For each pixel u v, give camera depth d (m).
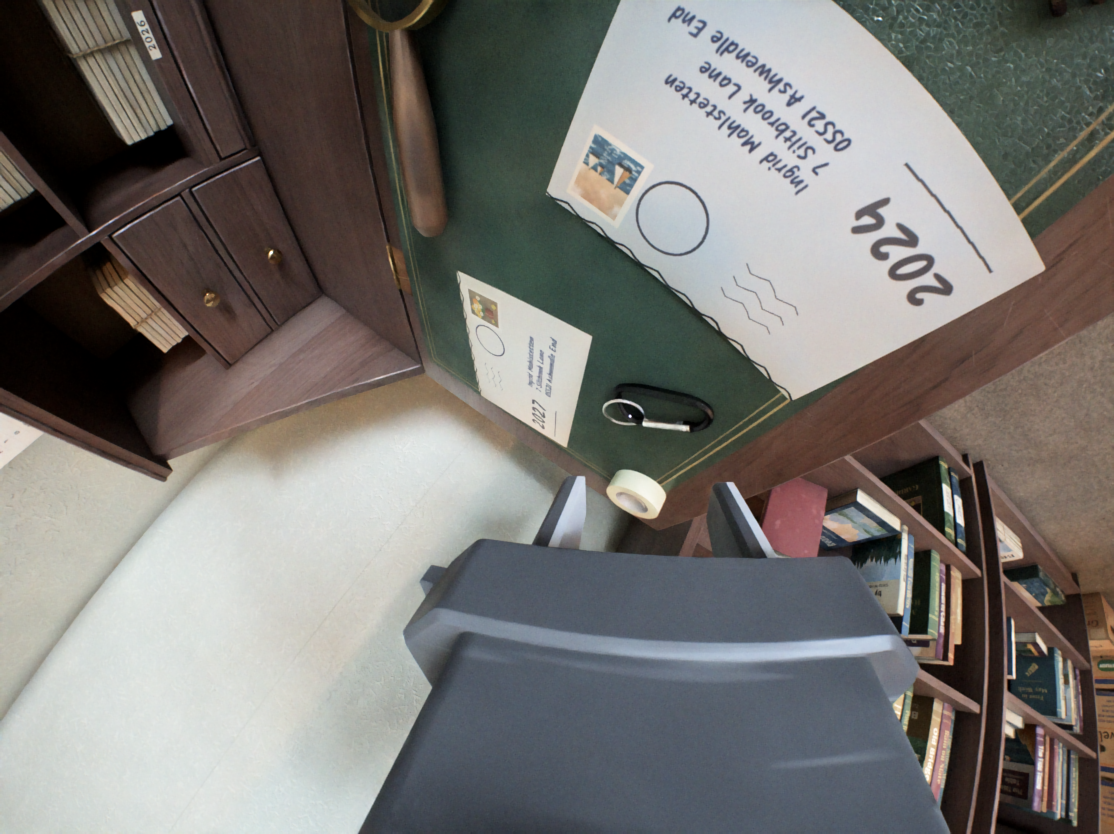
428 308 0.280
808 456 0.174
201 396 0.303
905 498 0.727
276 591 0.484
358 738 0.410
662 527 0.366
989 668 0.397
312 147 0.189
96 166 0.169
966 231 0.065
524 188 0.145
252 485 0.554
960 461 0.655
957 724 0.365
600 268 0.160
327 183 0.215
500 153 0.135
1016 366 0.077
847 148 0.071
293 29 0.113
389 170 0.175
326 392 0.349
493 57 0.100
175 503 0.484
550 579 0.065
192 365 0.315
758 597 0.056
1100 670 0.487
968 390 0.095
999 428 0.587
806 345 0.127
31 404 0.121
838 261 0.096
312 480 0.596
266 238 0.289
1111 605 0.534
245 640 0.427
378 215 0.215
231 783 0.302
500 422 0.389
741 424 0.186
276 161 0.226
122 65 0.103
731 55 0.069
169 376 0.299
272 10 0.106
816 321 0.117
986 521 0.580
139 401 0.273
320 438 0.639
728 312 0.139
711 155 0.095
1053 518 0.585
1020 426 0.543
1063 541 0.590
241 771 0.318
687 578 0.063
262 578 0.486
